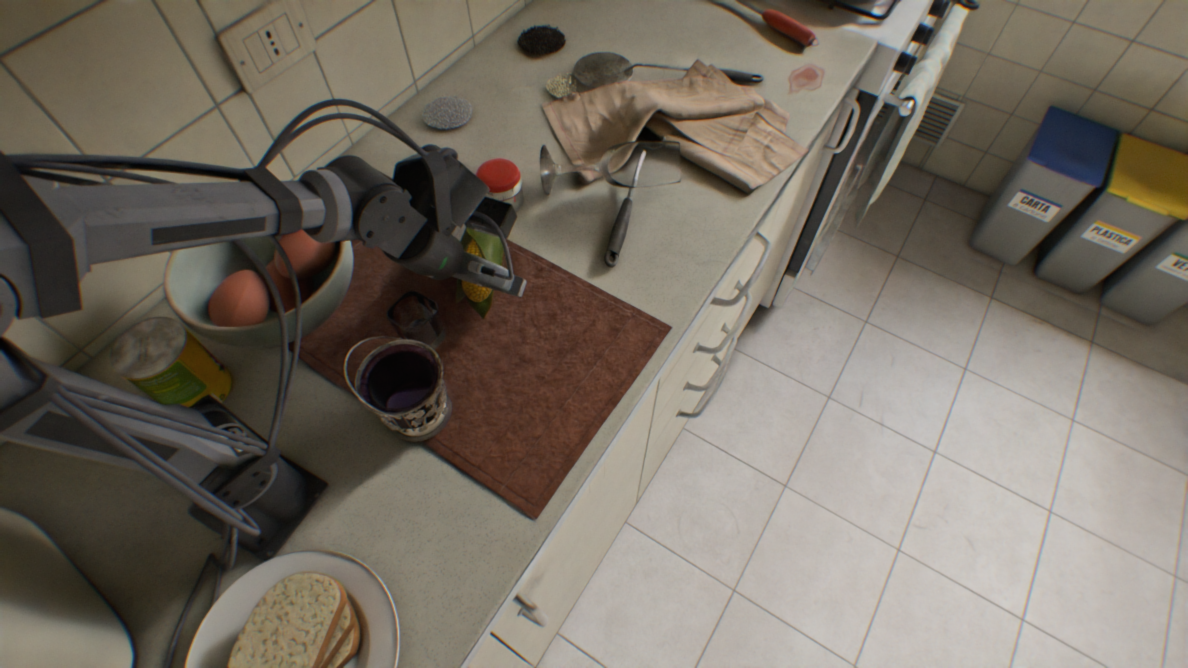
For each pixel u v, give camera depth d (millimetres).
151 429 451
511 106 1000
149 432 449
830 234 1787
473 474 673
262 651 539
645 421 967
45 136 605
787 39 1102
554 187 905
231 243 746
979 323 1862
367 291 802
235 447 494
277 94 805
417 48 977
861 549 1510
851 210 2102
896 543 1518
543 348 757
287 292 720
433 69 1030
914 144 2155
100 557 626
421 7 944
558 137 958
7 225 311
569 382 733
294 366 533
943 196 2140
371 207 487
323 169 486
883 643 1400
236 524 434
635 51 1080
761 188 906
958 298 1911
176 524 644
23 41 555
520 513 653
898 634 1410
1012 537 1526
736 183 896
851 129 1208
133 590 610
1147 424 1688
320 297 659
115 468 676
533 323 776
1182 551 1507
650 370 745
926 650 1392
